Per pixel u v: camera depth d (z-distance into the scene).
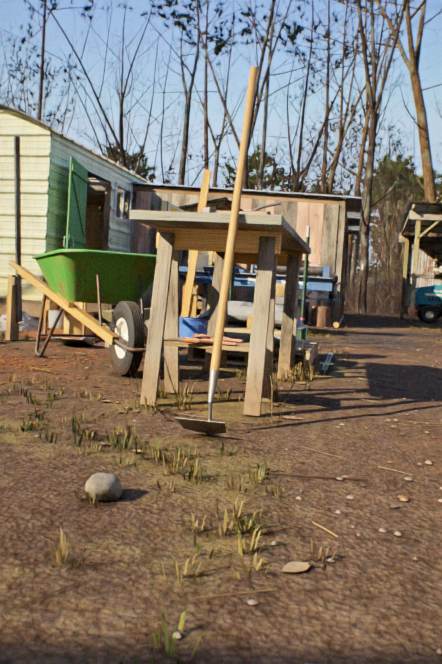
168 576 1.058
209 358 3.629
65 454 1.772
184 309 5.666
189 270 5.638
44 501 1.382
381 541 1.262
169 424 2.230
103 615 0.917
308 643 0.874
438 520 1.415
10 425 2.073
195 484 1.570
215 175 42.046
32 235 7.919
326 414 2.592
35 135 7.858
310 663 0.815
